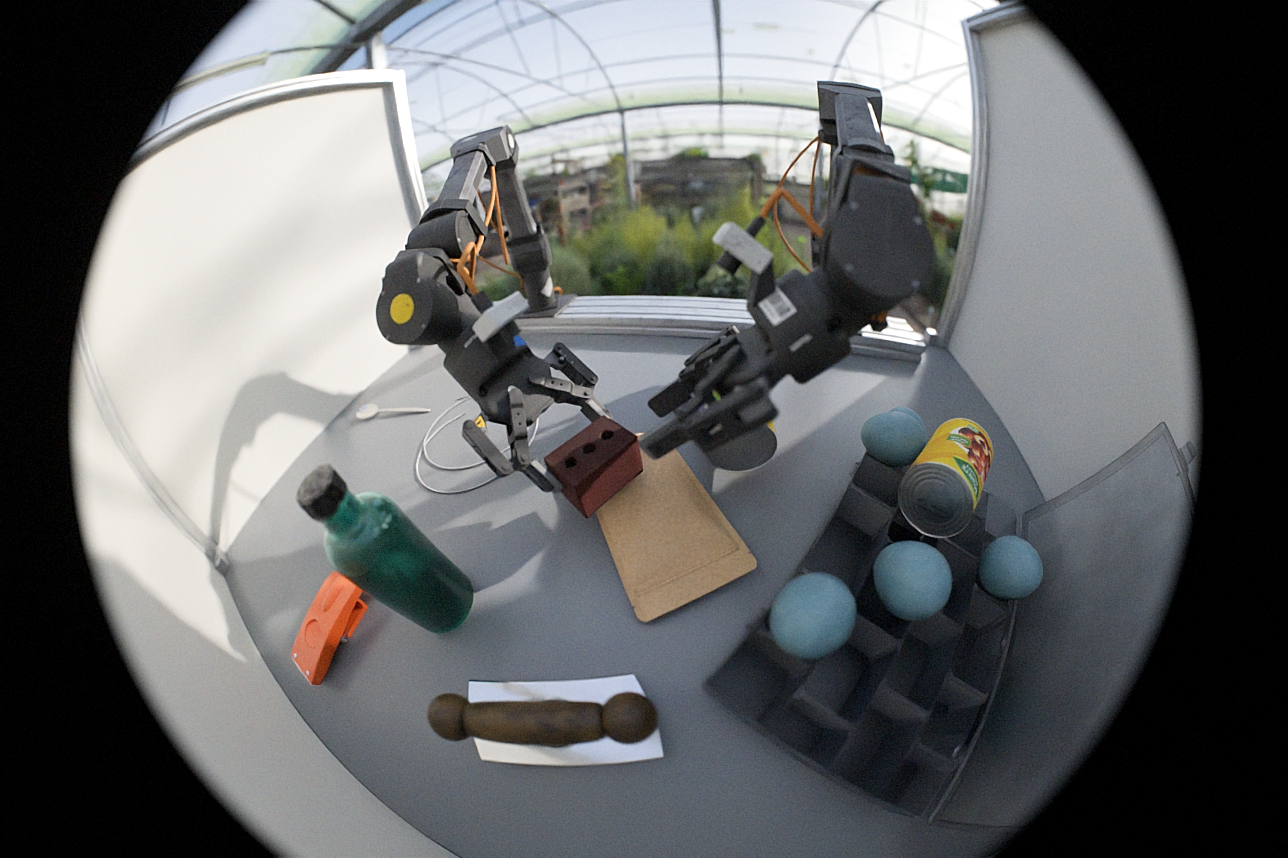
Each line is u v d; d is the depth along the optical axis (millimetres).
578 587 286
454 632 249
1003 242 304
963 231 397
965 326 470
